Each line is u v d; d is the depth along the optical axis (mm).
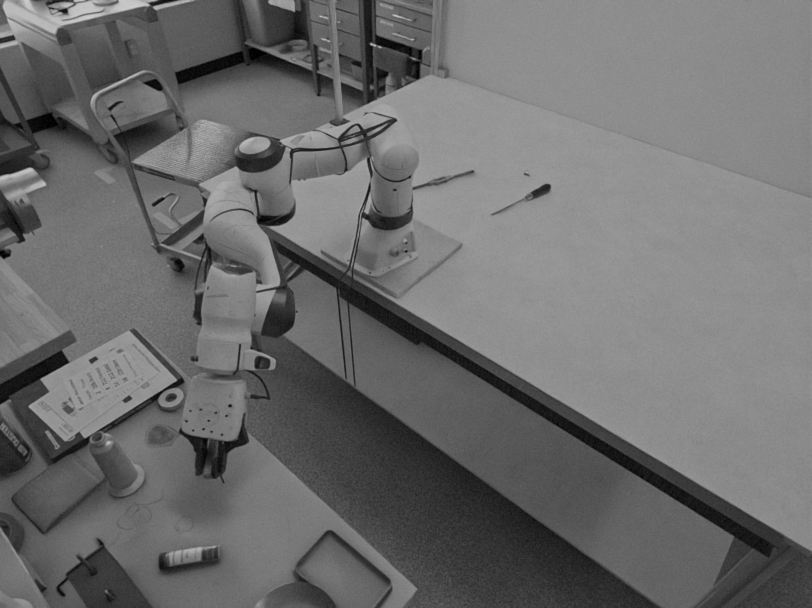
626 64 2045
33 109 3843
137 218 3199
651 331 1425
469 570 1821
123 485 1028
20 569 750
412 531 1911
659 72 1987
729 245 1689
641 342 1397
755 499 1099
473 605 1745
